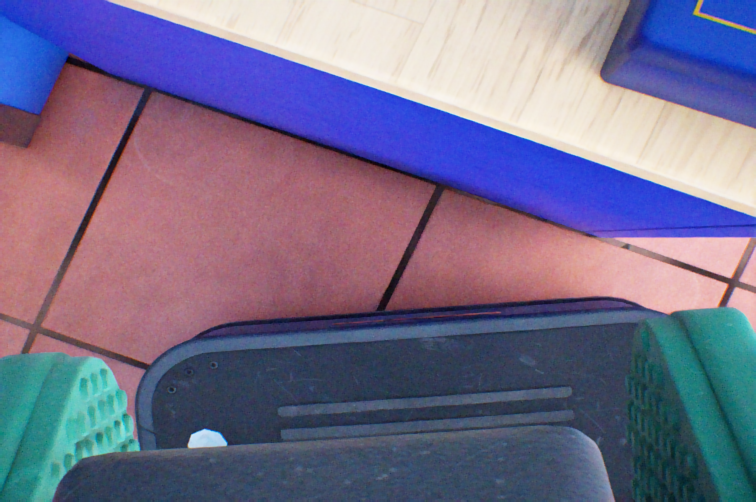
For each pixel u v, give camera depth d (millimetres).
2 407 139
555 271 1381
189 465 82
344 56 504
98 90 1389
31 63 1286
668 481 139
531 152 696
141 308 1392
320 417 1134
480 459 80
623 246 1379
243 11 505
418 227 1384
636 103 502
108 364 1394
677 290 1379
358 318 1280
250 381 1135
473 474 79
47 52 1316
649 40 379
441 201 1383
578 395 1129
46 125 1391
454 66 503
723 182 502
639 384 158
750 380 133
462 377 1131
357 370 1133
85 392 147
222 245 1389
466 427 1131
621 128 502
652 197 717
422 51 503
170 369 1137
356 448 82
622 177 663
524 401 1130
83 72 1389
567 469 79
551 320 1129
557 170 751
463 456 80
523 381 1130
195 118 1388
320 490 78
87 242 1393
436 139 822
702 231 834
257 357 1135
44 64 1325
